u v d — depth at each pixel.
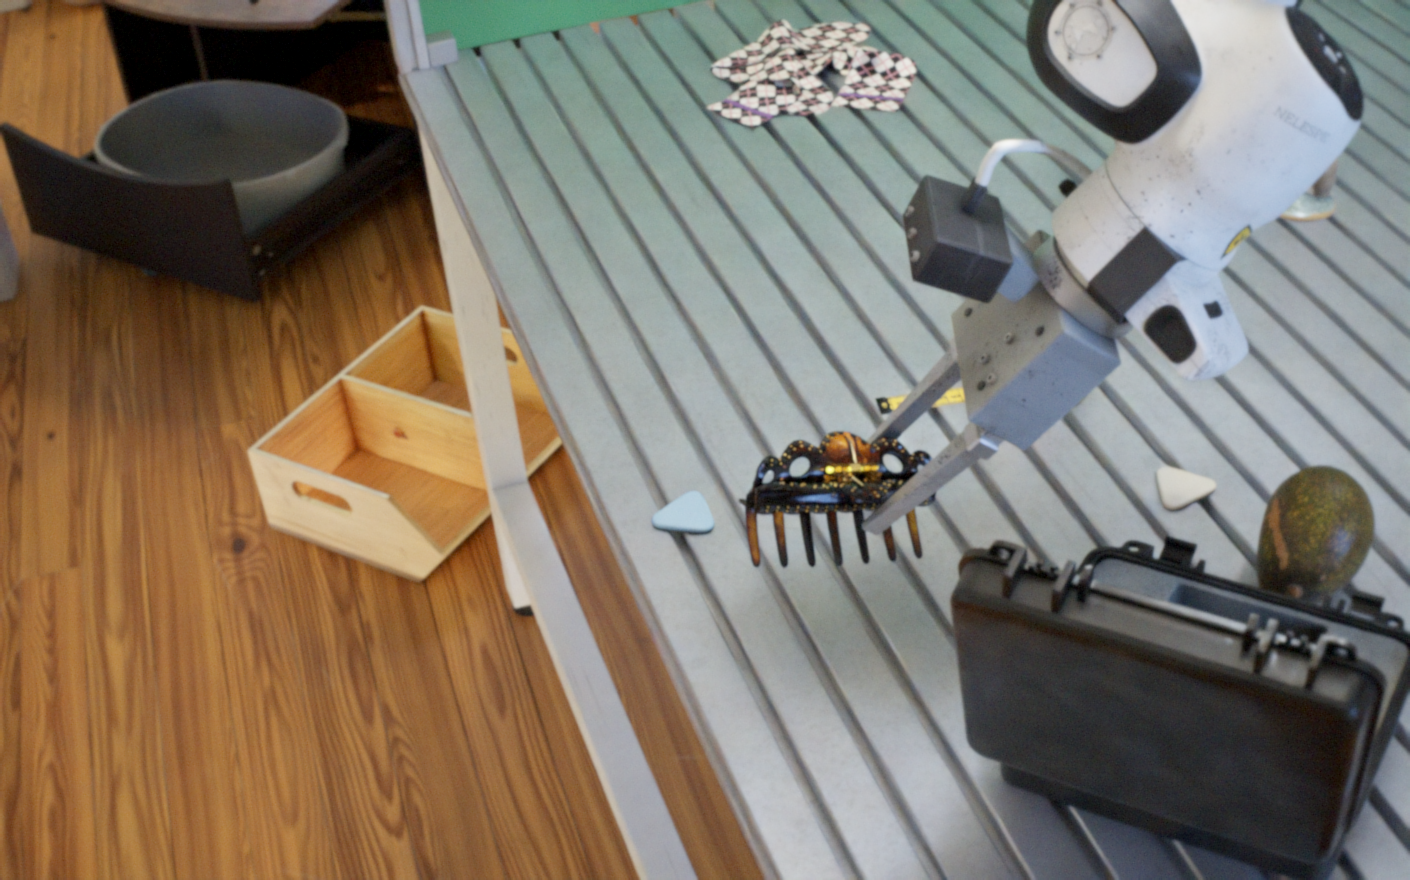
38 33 3.946
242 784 2.087
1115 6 0.927
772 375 1.362
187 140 3.255
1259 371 1.320
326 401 2.487
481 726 2.140
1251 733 0.806
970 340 1.056
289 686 2.216
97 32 3.910
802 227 1.529
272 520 2.453
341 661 2.246
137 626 2.323
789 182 1.591
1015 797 1.016
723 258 1.499
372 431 2.535
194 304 2.947
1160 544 1.177
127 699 2.214
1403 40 1.748
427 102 1.773
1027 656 0.851
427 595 2.334
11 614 2.358
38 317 2.958
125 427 2.683
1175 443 1.260
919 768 1.041
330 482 2.322
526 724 2.137
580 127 1.704
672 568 1.198
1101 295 0.966
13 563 2.444
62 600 2.374
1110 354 0.987
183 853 2.005
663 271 1.491
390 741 2.130
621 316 1.462
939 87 1.717
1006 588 0.832
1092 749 0.887
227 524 2.480
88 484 2.577
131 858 2.002
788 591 1.172
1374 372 1.308
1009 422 1.018
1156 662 0.802
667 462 1.288
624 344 1.409
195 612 2.338
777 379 1.358
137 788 2.091
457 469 2.485
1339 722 0.766
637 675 2.190
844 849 1.008
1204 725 0.821
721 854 1.957
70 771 2.118
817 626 1.143
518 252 1.531
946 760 1.059
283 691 2.209
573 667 1.900
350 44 3.677
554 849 1.980
